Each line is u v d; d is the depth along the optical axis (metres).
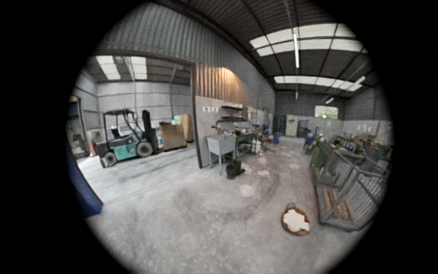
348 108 2.417
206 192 1.275
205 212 0.907
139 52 0.513
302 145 3.652
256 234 0.606
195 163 2.263
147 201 0.853
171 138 3.158
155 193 1.059
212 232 0.647
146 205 0.780
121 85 2.968
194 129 1.692
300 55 1.642
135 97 4.211
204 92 1.737
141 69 3.180
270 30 1.128
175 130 3.270
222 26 1.207
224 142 1.630
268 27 1.043
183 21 0.690
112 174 1.085
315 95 4.235
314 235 0.376
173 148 3.225
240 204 1.048
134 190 0.955
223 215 0.878
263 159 2.449
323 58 1.237
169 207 0.880
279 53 2.027
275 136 4.015
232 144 1.850
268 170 1.866
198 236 0.580
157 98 5.700
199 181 1.543
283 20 0.694
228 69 2.091
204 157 2.035
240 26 1.181
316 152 1.511
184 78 6.238
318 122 4.615
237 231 0.664
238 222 0.777
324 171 0.914
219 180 1.597
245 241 0.543
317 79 2.522
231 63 2.100
